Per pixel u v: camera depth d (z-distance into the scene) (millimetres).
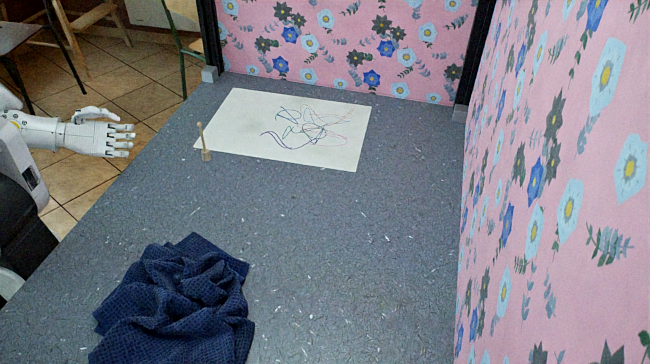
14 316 833
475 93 1217
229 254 953
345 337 827
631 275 263
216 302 826
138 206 1042
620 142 309
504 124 732
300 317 853
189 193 1078
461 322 790
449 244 995
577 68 425
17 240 941
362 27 1295
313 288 900
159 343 802
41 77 2917
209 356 772
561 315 355
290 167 1159
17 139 889
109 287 884
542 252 428
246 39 1401
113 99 2772
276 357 795
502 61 868
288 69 1435
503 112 760
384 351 810
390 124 1310
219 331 795
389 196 1096
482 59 1201
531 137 547
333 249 973
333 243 984
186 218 1021
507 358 478
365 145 1235
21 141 899
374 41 1314
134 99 2776
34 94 2775
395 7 1239
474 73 1265
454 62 1300
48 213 2084
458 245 994
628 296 262
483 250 713
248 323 806
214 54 1414
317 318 853
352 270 935
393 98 1410
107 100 2757
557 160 434
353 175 1146
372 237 1001
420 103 1395
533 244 461
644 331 240
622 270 275
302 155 1194
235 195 1079
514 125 655
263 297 881
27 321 826
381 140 1254
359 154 1206
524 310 451
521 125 611
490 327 576
